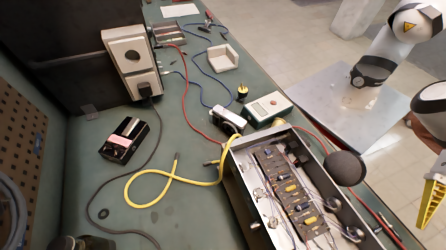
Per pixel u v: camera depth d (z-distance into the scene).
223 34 0.901
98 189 0.456
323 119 0.713
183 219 0.425
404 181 1.389
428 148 1.566
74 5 0.389
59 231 0.415
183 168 0.499
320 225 0.308
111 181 0.474
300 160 0.351
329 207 0.305
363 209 0.445
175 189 0.465
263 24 2.840
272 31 2.715
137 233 0.403
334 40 2.595
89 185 0.467
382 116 0.728
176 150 0.531
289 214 0.314
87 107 0.581
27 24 0.383
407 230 0.422
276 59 2.297
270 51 2.400
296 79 2.074
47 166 0.445
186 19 1.017
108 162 0.505
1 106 0.348
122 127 0.527
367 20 2.461
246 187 0.313
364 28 2.564
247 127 0.585
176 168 0.499
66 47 0.440
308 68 2.199
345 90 0.734
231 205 0.445
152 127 0.578
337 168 0.347
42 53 0.431
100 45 0.465
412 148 1.563
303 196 0.339
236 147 0.393
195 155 0.523
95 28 0.434
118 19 0.438
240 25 2.808
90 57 0.451
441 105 0.358
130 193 0.457
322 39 2.605
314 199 0.328
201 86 0.680
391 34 0.589
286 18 2.977
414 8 0.454
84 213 0.429
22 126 0.382
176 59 0.787
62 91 0.516
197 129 0.577
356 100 0.725
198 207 0.441
